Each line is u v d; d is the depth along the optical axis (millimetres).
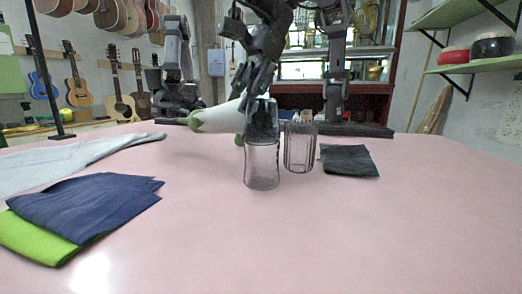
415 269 157
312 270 160
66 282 144
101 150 466
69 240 173
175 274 156
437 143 557
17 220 195
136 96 2145
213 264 166
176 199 268
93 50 1826
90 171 359
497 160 411
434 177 331
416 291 138
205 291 142
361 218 226
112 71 1832
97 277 150
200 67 3520
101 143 545
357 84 1568
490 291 134
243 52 5564
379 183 312
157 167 381
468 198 262
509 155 934
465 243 182
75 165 370
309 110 2032
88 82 1814
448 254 170
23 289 136
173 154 461
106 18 1636
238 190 293
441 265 159
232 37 322
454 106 1383
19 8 1293
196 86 807
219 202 261
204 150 492
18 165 376
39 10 1283
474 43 967
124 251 177
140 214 233
